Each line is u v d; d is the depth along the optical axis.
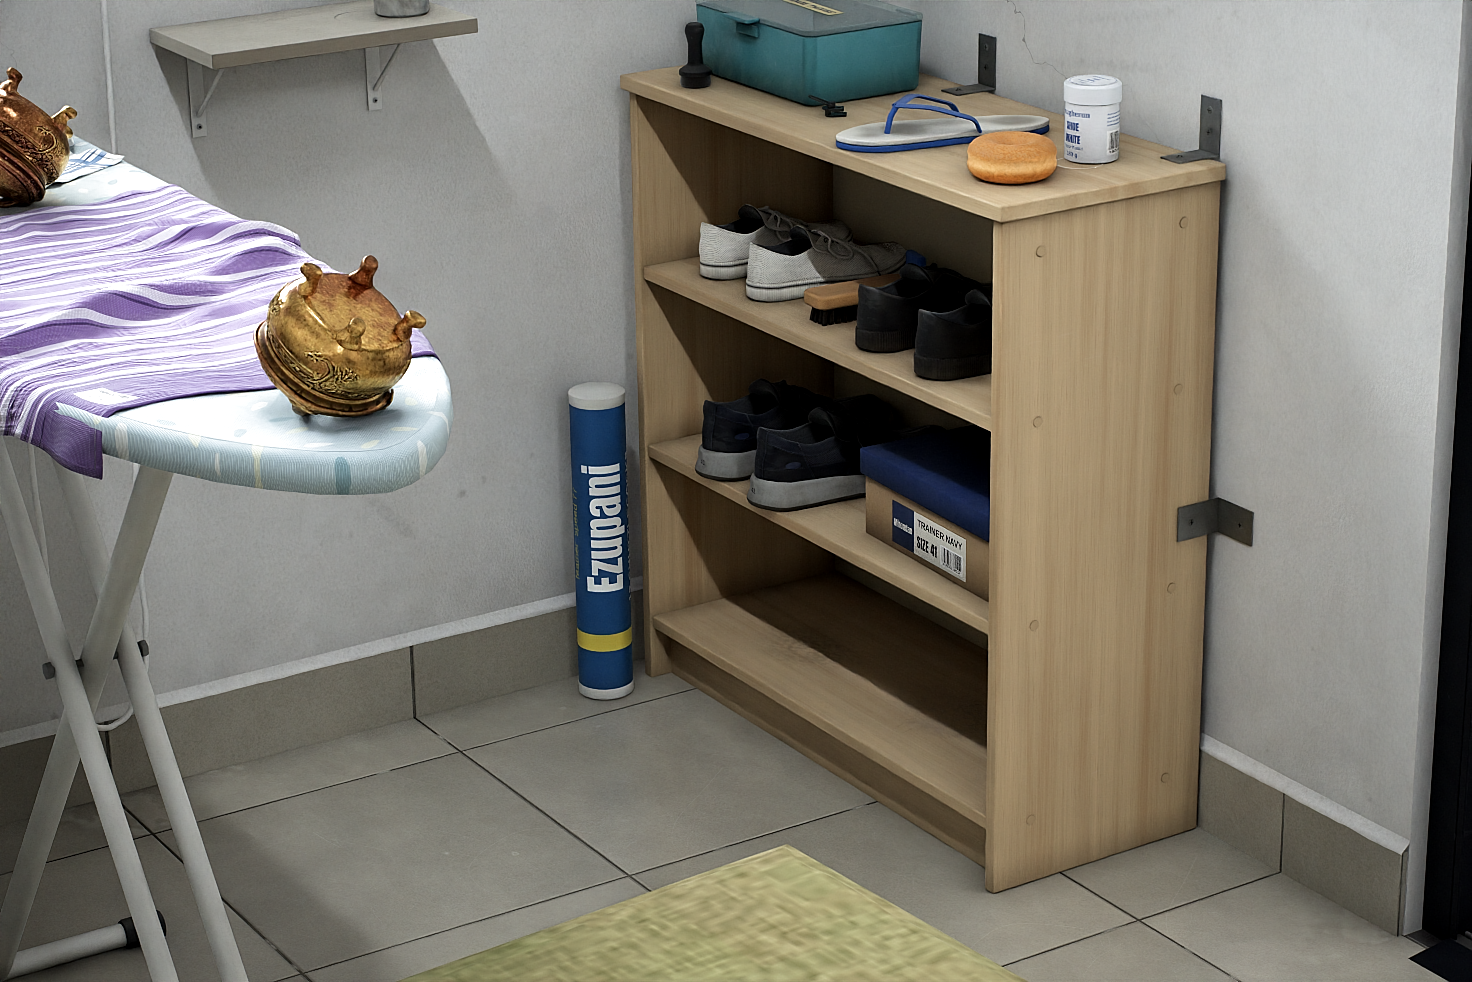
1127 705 3.513
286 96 3.632
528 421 3.934
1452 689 3.278
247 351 2.449
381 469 2.224
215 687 3.794
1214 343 3.454
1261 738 3.519
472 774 3.797
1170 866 3.540
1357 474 3.299
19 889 3.161
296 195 3.674
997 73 3.690
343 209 3.712
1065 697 3.458
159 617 3.733
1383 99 3.157
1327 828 3.438
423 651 3.934
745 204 3.836
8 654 3.641
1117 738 3.519
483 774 3.796
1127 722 3.520
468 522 3.928
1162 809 3.589
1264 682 3.495
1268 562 3.449
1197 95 3.396
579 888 3.513
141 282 2.635
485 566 3.960
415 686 3.942
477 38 3.744
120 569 2.718
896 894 3.488
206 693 3.785
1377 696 3.341
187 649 3.765
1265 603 3.467
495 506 3.943
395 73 3.699
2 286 2.630
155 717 2.845
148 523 2.664
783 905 2.495
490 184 3.810
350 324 2.229
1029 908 3.452
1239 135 3.351
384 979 3.325
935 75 3.796
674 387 3.951
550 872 3.551
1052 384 3.321
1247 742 3.542
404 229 3.763
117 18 3.495
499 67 3.771
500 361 3.887
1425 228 3.143
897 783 3.663
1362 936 3.380
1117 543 3.436
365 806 3.718
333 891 3.516
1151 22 3.437
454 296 3.826
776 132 3.536
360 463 2.221
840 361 3.540
